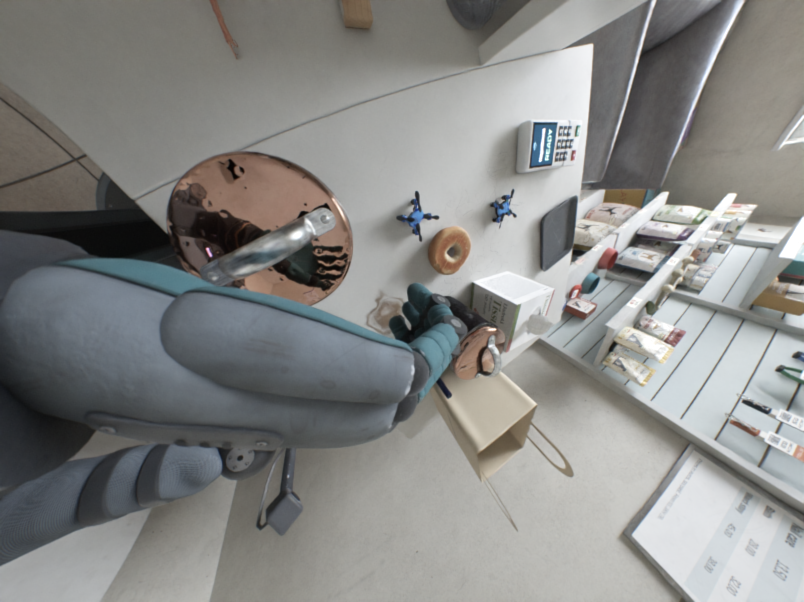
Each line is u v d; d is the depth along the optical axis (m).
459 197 0.316
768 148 1.052
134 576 0.582
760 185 1.144
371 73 0.199
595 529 0.554
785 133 0.973
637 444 0.667
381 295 0.329
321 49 0.173
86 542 0.418
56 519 0.121
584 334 1.062
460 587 0.559
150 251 0.424
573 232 0.498
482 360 0.294
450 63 0.226
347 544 0.735
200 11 0.130
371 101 0.211
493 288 0.379
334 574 0.671
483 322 0.303
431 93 0.233
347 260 0.146
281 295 0.132
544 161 0.331
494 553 0.596
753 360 0.675
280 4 0.147
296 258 0.124
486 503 0.705
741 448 0.533
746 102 1.037
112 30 0.116
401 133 0.239
